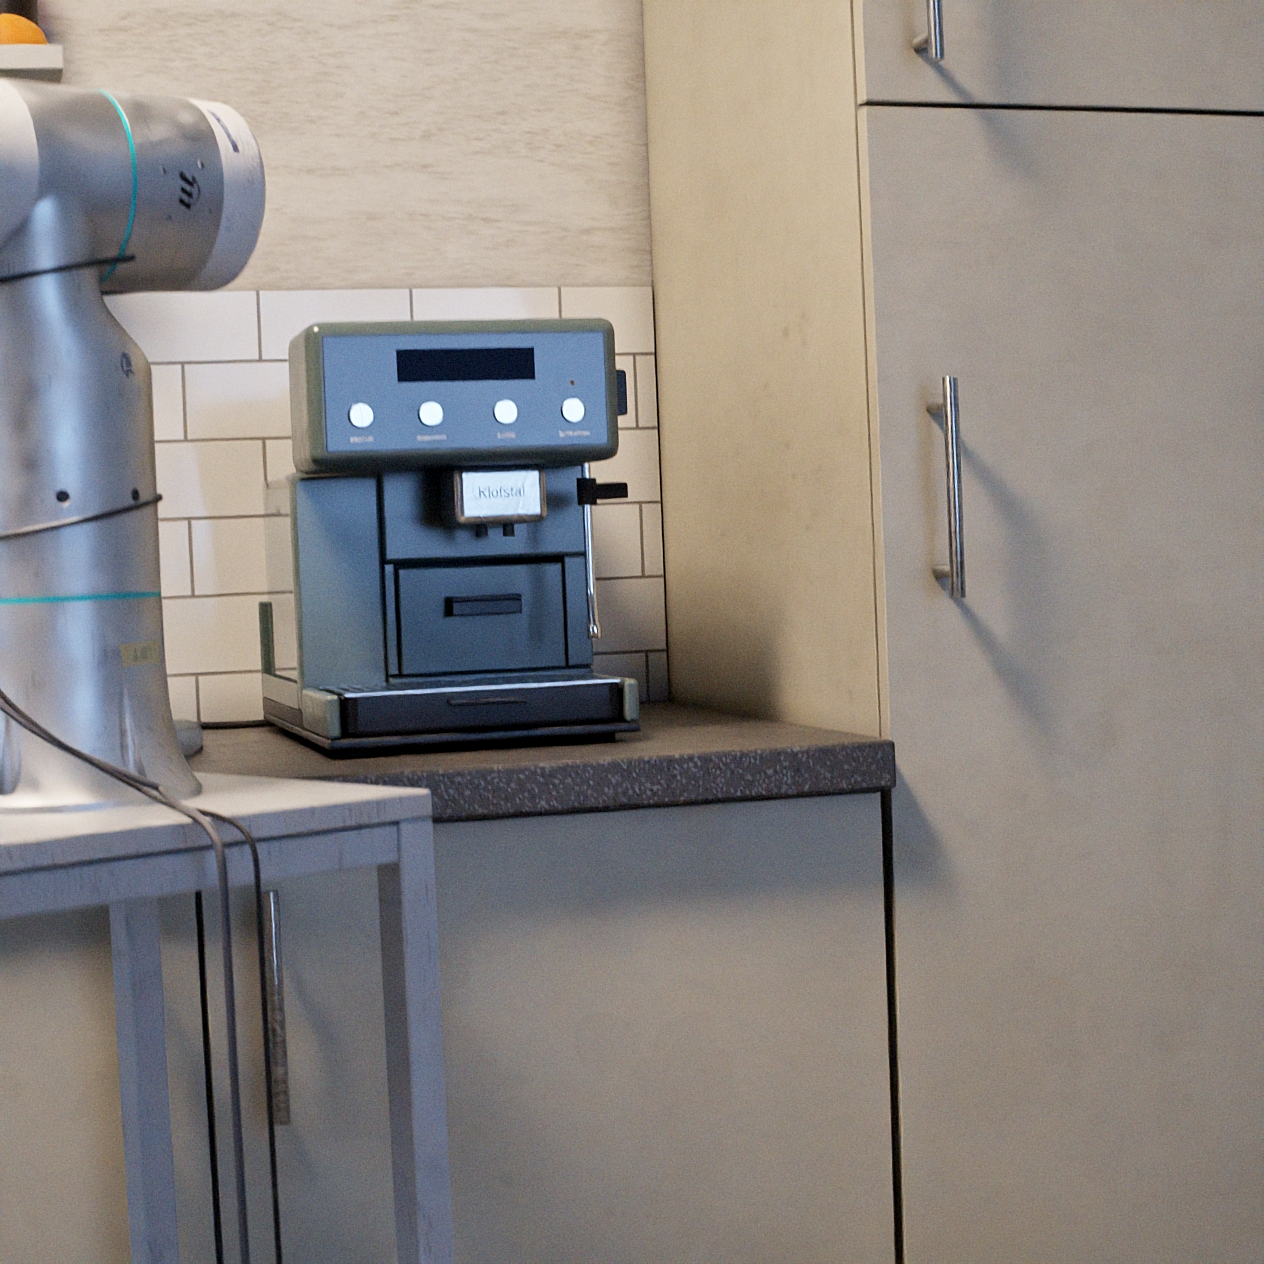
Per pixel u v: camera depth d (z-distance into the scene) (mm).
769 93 1996
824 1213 1812
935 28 1759
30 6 2103
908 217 1804
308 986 1696
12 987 1639
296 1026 1695
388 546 1941
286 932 1691
